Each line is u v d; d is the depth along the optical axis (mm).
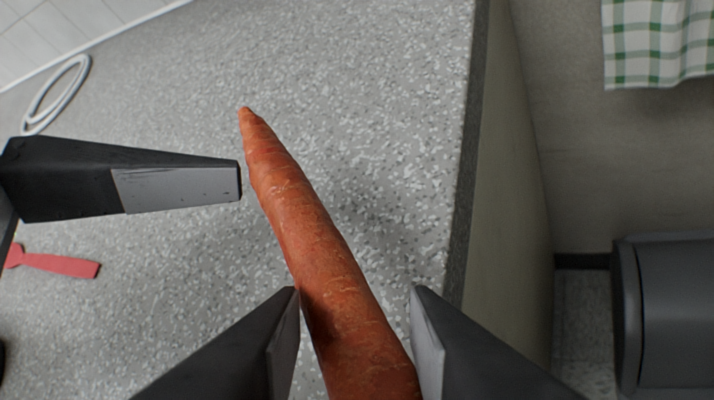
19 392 282
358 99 284
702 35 345
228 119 339
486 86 304
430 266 201
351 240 228
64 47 669
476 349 82
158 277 278
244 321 99
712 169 598
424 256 205
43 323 311
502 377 70
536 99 575
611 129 587
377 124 265
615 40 373
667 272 504
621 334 528
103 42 625
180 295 260
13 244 389
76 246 345
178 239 289
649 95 515
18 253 384
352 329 119
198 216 292
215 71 393
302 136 289
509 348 82
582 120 587
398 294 200
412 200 224
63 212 157
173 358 236
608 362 879
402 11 317
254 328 94
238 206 279
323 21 357
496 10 372
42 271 352
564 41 482
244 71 369
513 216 398
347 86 297
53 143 149
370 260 216
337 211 242
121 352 256
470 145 250
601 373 874
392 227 221
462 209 229
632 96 524
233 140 321
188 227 291
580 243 903
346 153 263
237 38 411
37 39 662
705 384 476
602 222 809
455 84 255
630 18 350
